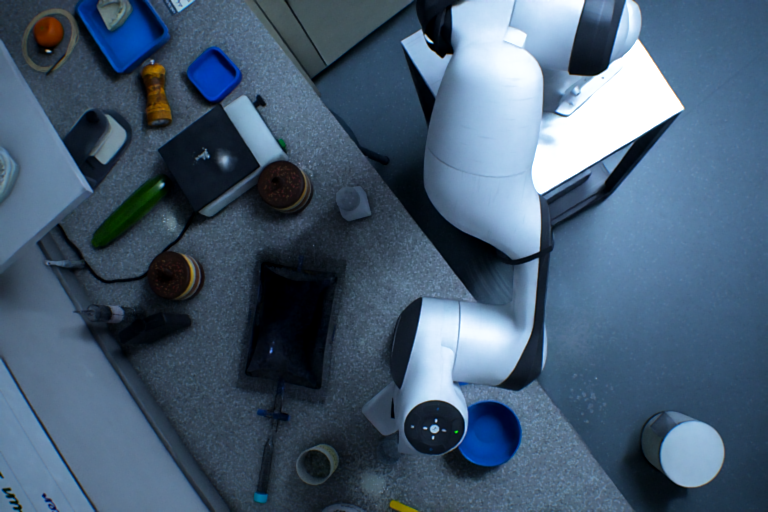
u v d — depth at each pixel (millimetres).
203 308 1441
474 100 706
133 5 1523
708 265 2191
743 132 2214
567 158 1372
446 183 758
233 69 1475
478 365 895
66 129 1518
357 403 1385
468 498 1343
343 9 2000
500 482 1338
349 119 2376
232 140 1377
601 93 1375
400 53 2376
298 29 1937
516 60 704
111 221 1435
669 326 2189
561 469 1327
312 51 2096
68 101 1524
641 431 2167
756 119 2212
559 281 2244
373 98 2373
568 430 1332
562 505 1320
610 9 710
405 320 909
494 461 1291
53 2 1556
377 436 1375
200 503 1333
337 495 1373
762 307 2157
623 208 2241
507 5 725
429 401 862
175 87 1494
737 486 2113
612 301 2218
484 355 891
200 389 1426
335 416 1388
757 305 2159
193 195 1376
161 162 1482
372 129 2363
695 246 2201
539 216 800
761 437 2119
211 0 1504
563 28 720
